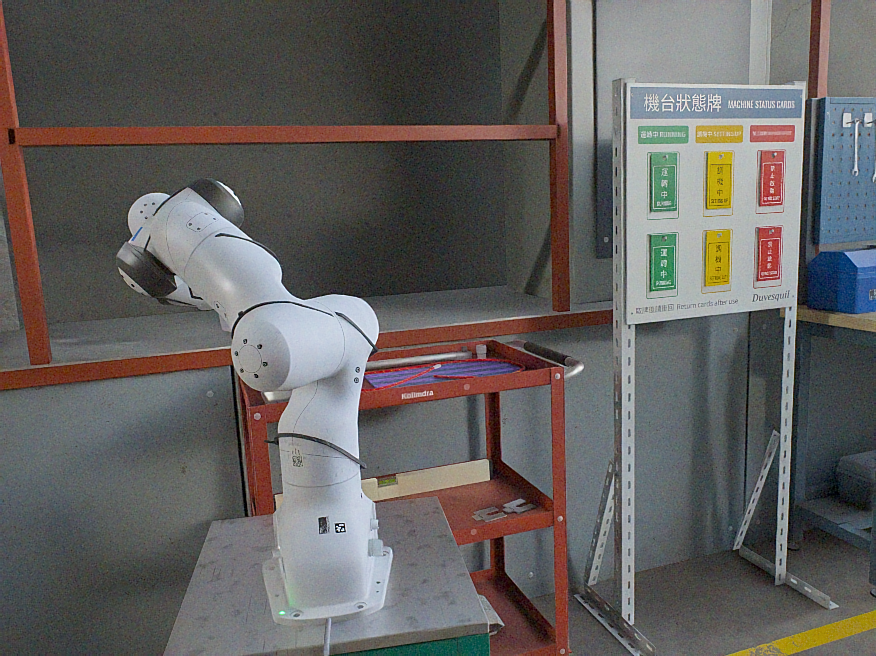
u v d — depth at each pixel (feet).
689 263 6.085
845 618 6.446
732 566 7.453
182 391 5.633
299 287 8.484
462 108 8.835
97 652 5.707
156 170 7.777
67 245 7.594
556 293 6.641
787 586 7.021
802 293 7.388
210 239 3.090
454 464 6.138
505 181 8.407
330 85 8.263
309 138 5.653
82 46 7.372
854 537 6.921
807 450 7.987
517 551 6.897
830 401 7.995
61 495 5.446
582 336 6.789
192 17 7.676
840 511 7.375
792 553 7.665
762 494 7.857
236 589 3.075
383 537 3.505
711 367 7.362
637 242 5.880
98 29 7.398
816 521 7.351
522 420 6.704
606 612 6.682
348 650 2.669
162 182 7.815
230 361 5.685
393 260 8.823
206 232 3.107
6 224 7.043
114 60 7.488
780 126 6.195
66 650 5.625
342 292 8.667
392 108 8.543
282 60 8.047
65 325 7.374
